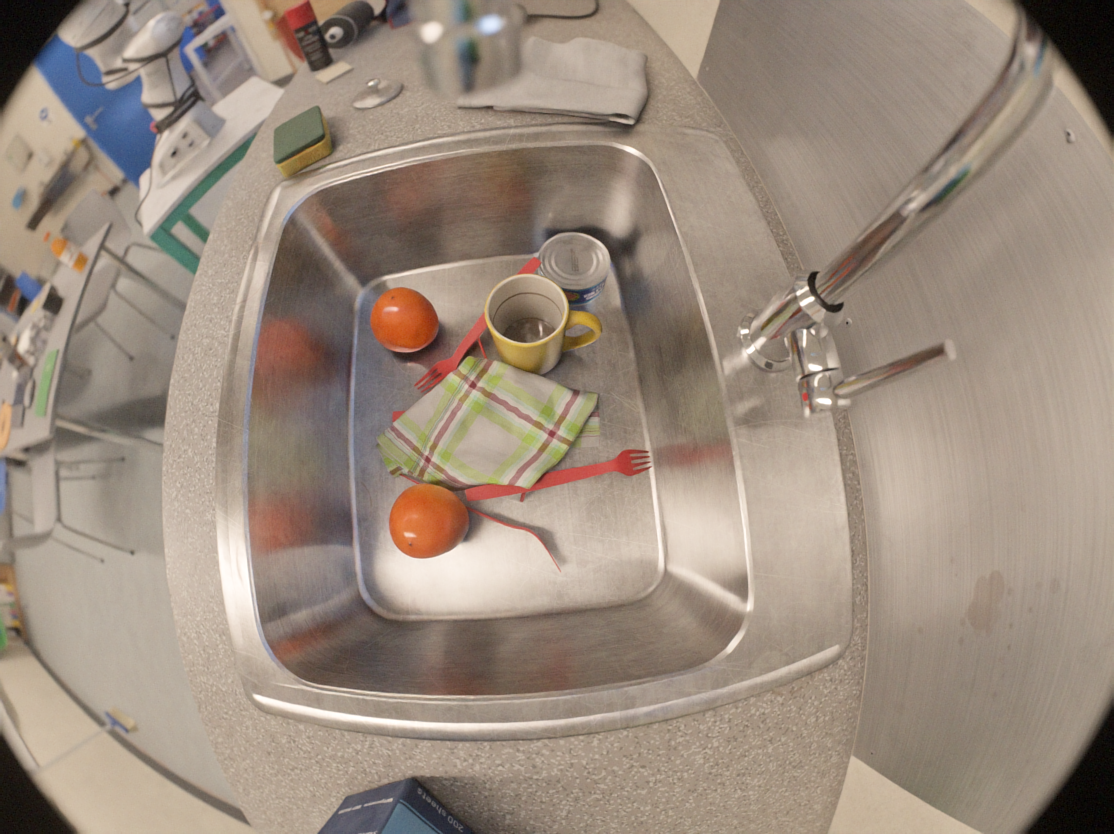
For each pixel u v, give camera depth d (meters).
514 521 0.413
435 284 0.475
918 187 0.095
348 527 0.399
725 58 0.286
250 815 0.168
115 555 1.032
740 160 0.326
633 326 0.449
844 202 0.217
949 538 0.155
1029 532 0.088
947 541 0.157
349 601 0.362
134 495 1.107
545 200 0.396
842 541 0.239
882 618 0.210
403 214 0.384
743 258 0.292
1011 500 0.106
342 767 0.200
